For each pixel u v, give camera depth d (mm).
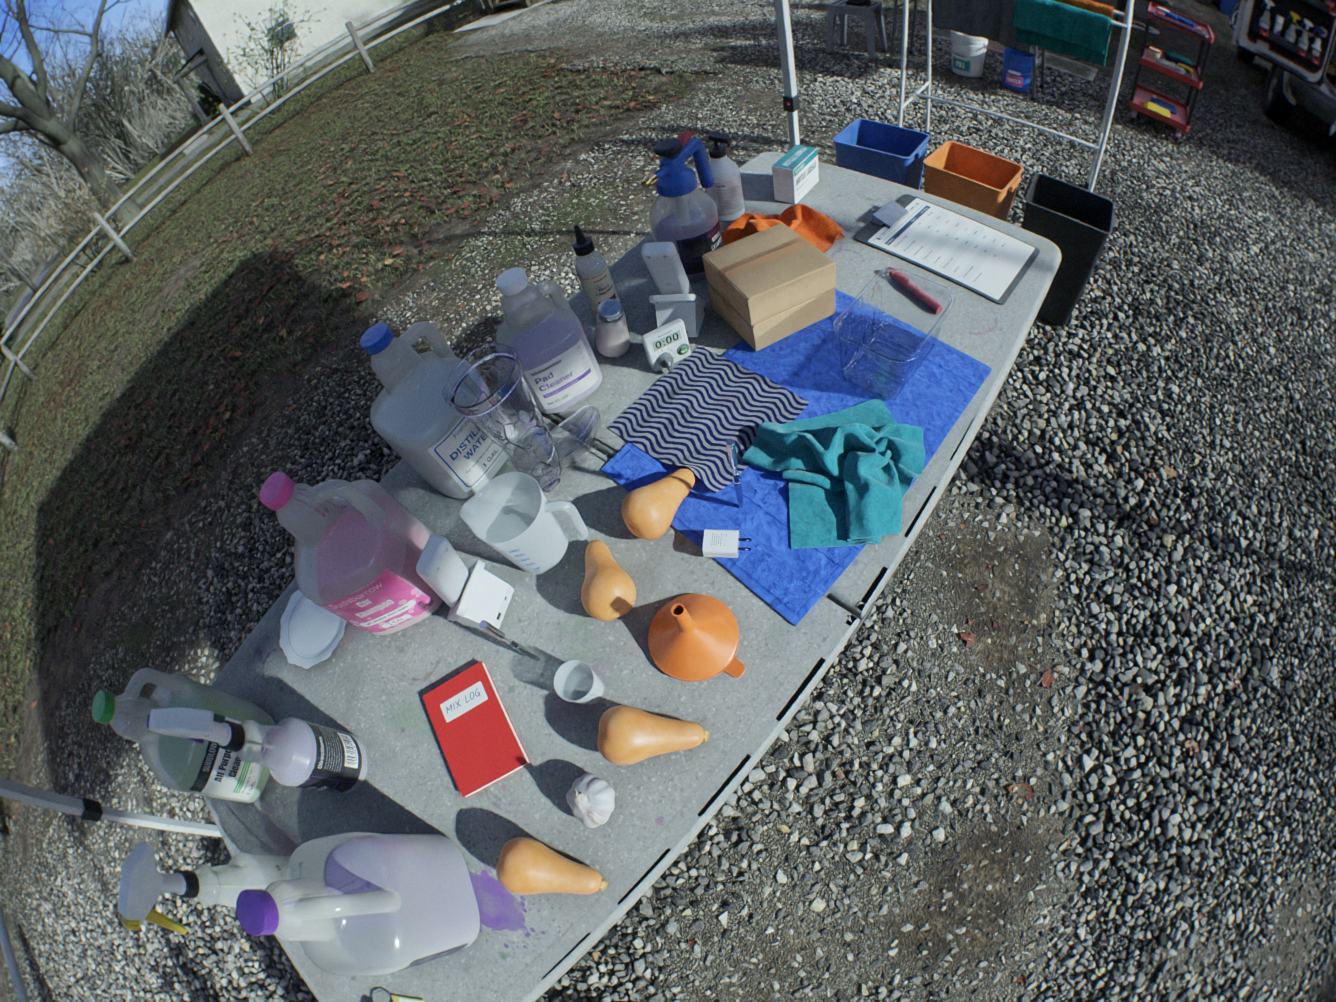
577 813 555
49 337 5903
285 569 1838
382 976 503
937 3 1628
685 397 852
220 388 2694
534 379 819
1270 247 1703
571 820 586
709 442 802
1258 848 757
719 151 955
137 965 1062
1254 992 535
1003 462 1501
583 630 704
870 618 1361
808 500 724
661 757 607
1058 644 1210
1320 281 1540
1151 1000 674
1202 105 2586
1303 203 1847
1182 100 2620
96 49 5985
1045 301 1648
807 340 867
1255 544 1149
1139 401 1491
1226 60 3330
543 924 526
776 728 602
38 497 2990
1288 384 1353
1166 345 1564
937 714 1205
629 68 3810
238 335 2951
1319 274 1573
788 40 1368
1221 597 1119
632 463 812
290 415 2294
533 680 682
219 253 4089
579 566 751
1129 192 2054
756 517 731
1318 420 1242
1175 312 1621
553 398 863
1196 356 1527
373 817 619
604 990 1022
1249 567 1125
